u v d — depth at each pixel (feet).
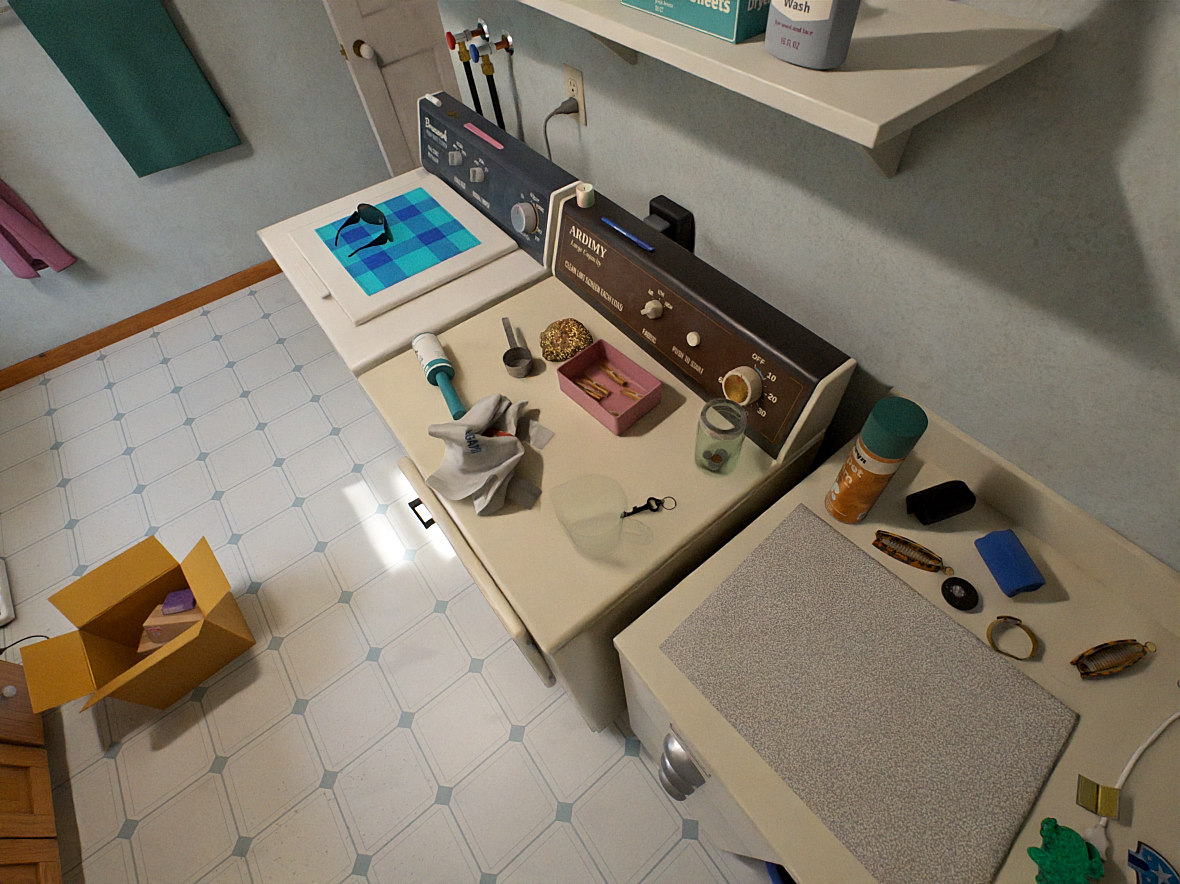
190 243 8.357
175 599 5.300
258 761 4.968
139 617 5.326
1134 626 2.571
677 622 2.674
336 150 8.829
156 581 5.226
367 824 4.648
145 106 6.875
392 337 3.928
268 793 4.815
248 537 6.350
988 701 2.398
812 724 2.374
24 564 6.269
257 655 5.537
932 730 2.341
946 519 2.940
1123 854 2.078
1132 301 2.041
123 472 6.995
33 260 7.131
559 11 2.220
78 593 4.953
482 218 4.676
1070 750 2.286
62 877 4.521
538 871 4.410
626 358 3.446
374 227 4.661
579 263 3.943
